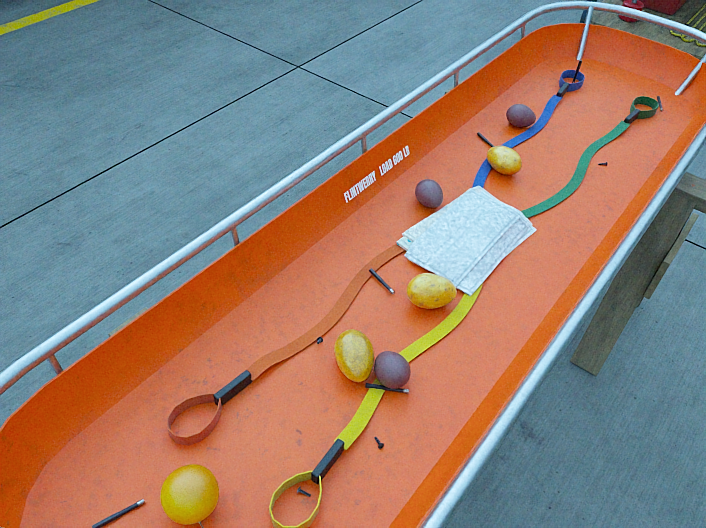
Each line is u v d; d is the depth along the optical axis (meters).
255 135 2.734
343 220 1.364
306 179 2.533
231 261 1.161
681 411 1.844
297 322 1.164
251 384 1.064
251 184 2.493
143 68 3.093
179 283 2.103
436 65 3.261
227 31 3.417
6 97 2.850
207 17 3.526
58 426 0.963
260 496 0.928
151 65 3.117
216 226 1.118
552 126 1.681
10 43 3.205
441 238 1.304
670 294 2.178
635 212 1.384
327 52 3.303
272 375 1.079
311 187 2.498
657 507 1.633
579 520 1.599
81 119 2.755
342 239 1.329
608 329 1.833
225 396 1.022
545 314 1.203
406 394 1.065
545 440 1.755
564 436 1.767
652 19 1.860
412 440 1.005
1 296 2.025
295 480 0.935
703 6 3.297
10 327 1.940
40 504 0.903
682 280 2.230
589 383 1.898
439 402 1.057
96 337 1.929
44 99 2.853
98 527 0.880
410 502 0.923
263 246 1.217
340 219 1.359
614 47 1.931
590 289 1.057
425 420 1.032
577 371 1.927
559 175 1.527
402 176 1.488
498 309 1.211
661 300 2.156
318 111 2.895
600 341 1.861
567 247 1.346
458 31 3.557
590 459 1.720
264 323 1.158
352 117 2.873
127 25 3.409
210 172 2.535
